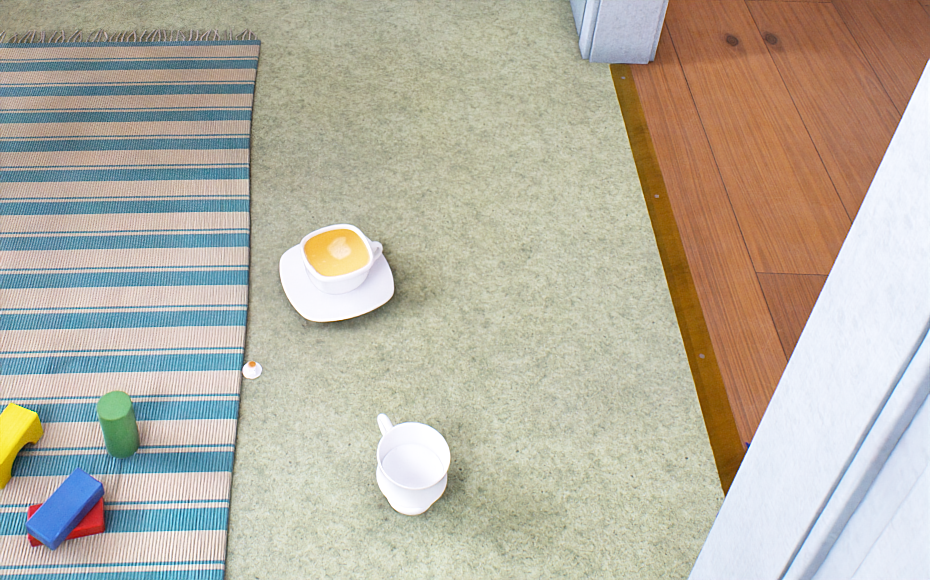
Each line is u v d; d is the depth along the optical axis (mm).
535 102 1705
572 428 1218
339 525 1121
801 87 1743
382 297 1354
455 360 1294
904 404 609
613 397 1253
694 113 1685
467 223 1483
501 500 1145
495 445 1199
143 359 1283
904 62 1801
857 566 679
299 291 1366
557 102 1705
